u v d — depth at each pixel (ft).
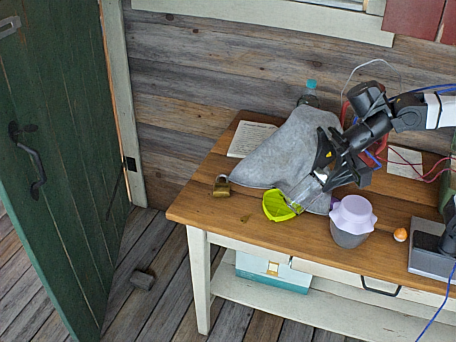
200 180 3.917
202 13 4.459
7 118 2.706
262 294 4.872
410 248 3.192
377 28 3.855
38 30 3.144
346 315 4.627
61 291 3.703
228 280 5.034
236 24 4.479
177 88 5.324
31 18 2.992
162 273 5.885
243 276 5.041
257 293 4.883
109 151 5.600
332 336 5.090
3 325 4.947
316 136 3.655
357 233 2.997
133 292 5.578
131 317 5.240
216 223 3.449
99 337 4.870
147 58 5.196
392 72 4.156
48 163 3.478
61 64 3.714
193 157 5.965
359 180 2.836
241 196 3.745
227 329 5.162
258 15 4.242
